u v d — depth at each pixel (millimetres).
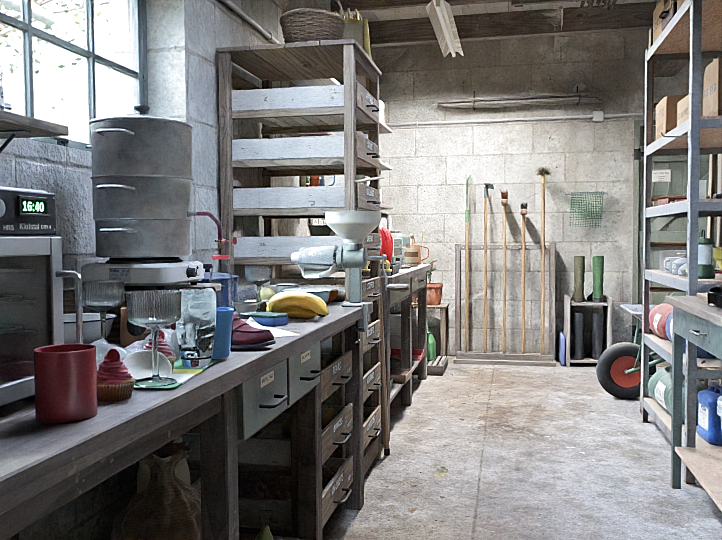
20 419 982
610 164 5874
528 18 5294
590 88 5880
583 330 5660
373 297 3124
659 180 5821
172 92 2631
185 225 1852
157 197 1772
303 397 2095
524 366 5714
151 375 1231
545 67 5946
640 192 5856
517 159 6027
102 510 2094
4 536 816
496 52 6023
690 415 2975
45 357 952
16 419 982
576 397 4604
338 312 2360
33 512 865
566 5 5198
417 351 5066
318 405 2112
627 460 3306
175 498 1651
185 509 1635
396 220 6264
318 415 2112
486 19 5357
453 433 3779
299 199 2864
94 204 1807
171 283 1777
